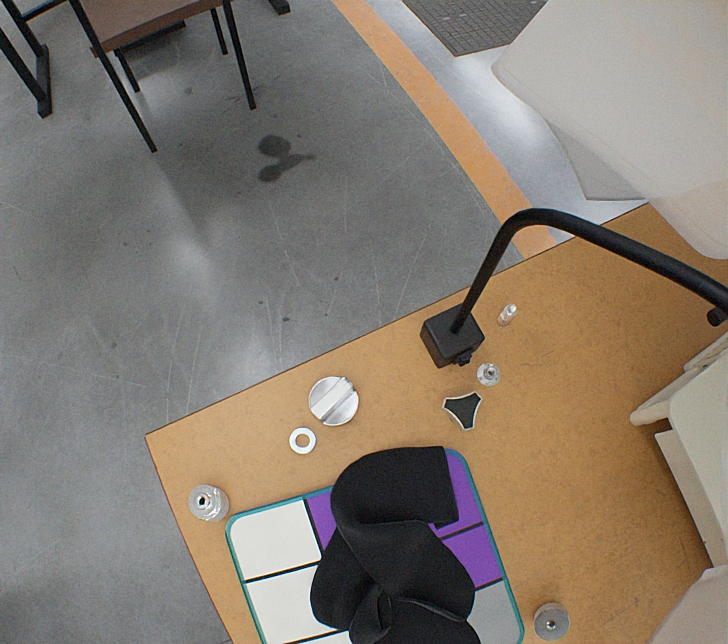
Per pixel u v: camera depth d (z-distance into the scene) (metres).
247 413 0.438
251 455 0.425
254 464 0.423
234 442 0.429
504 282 0.479
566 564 0.389
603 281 0.480
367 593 0.363
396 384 0.447
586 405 0.438
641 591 0.375
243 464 0.423
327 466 0.423
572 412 0.436
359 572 0.382
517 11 1.714
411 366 0.452
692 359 0.440
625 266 0.486
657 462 0.417
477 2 1.727
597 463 0.419
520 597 0.380
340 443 0.429
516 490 0.413
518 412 0.437
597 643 0.361
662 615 0.365
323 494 0.410
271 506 0.406
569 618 0.371
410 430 0.433
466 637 0.364
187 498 0.412
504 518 0.405
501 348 0.457
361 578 0.381
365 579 0.381
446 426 0.434
